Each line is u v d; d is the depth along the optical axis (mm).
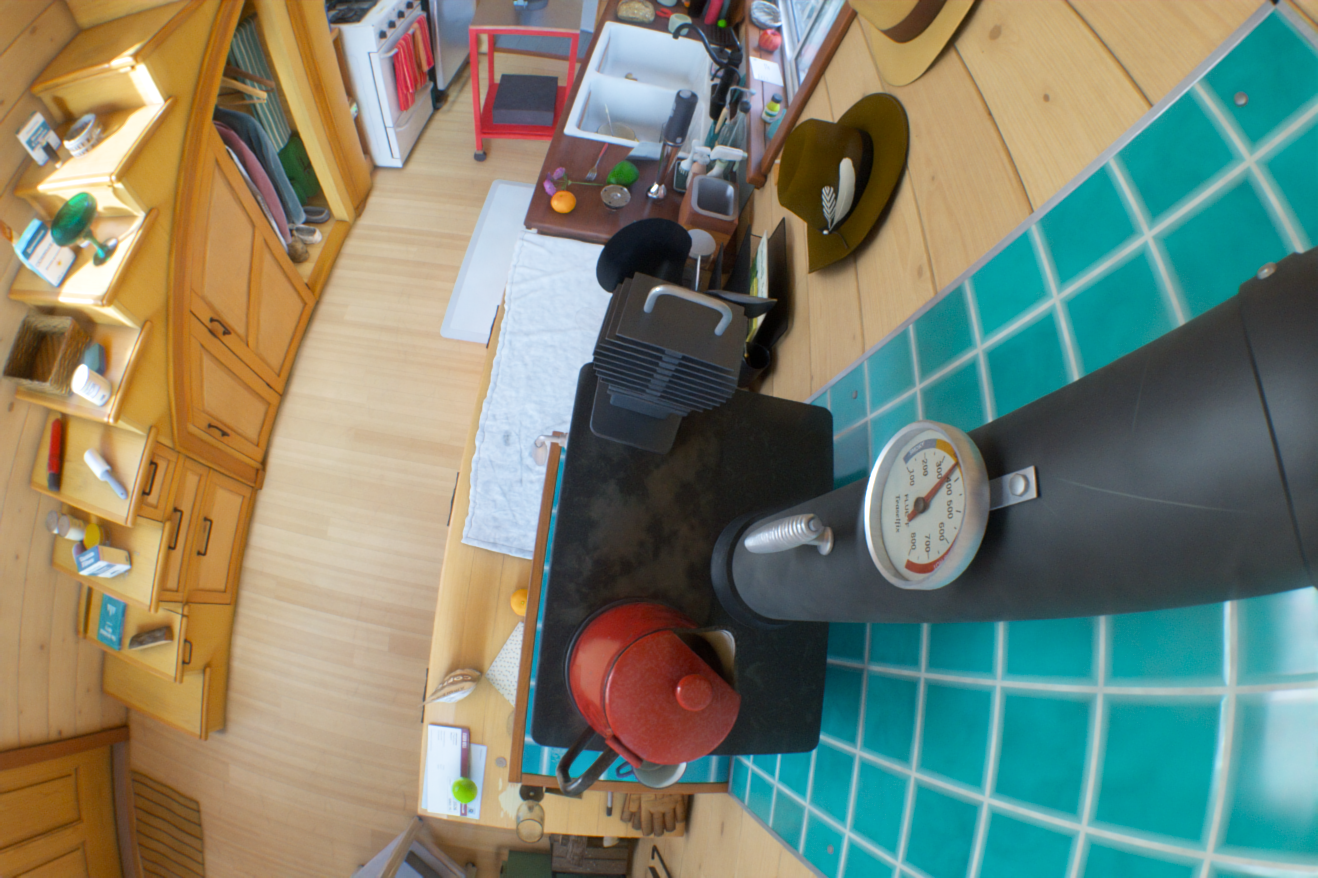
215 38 818
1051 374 330
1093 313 289
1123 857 166
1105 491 128
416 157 2378
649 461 514
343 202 2020
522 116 2259
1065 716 255
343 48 1565
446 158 2415
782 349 1009
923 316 511
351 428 1926
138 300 917
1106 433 130
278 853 1318
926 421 199
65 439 943
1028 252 358
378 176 2295
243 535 1657
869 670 501
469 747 968
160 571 1110
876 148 668
